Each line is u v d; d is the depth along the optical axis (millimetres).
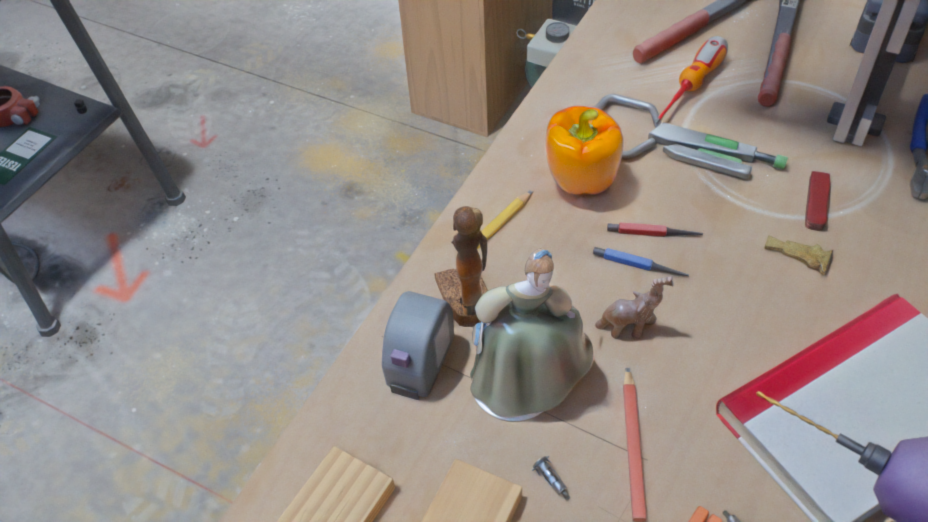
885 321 841
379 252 2014
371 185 2150
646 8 1217
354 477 775
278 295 1949
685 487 776
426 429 823
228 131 2296
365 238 2043
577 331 768
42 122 1872
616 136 938
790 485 762
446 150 2215
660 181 1010
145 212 2127
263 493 790
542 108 1097
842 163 1015
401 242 2030
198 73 2453
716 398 830
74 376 1839
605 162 935
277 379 1812
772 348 862
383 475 775
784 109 1076
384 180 2158
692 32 1164
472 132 2251
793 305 893
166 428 1752
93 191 2179
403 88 2373
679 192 997
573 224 974
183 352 1865
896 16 927
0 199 1733
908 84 1095
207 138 2283
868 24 1103
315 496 766
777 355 857
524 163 1038
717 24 1187
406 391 837
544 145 1055
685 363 856
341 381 860
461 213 771
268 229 2074
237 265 2009
